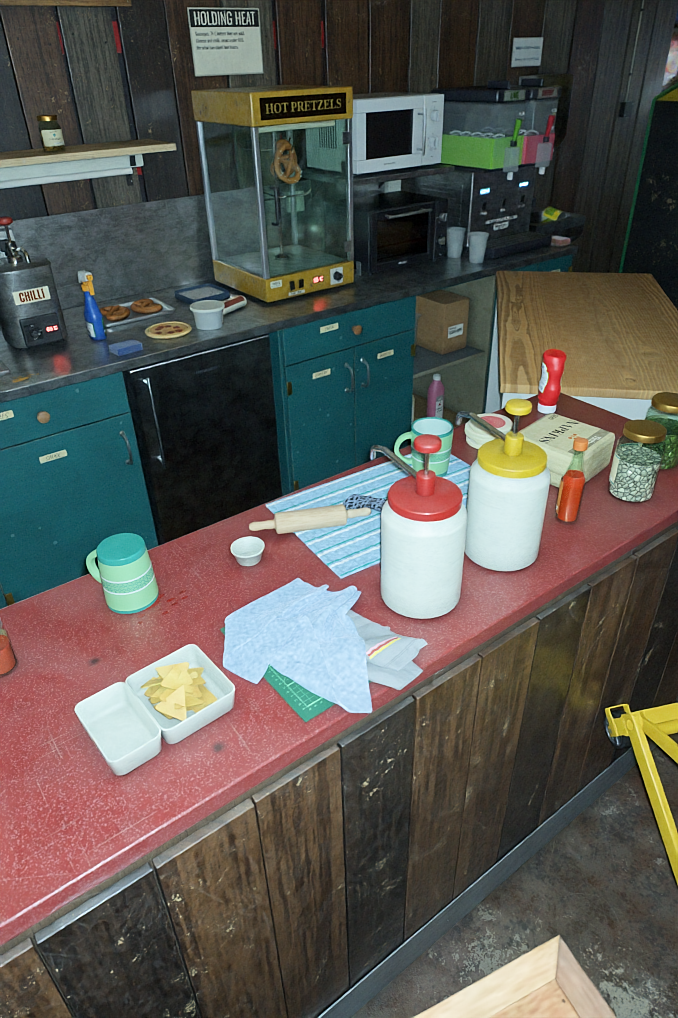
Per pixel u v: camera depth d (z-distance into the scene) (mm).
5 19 2198
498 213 3246
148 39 2460
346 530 1346
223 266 2817
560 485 1325
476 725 1216
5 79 2264
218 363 2473
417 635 1105
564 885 1681
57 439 2206
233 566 1267
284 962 1168
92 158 2302
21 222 2463
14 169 2193
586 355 2136
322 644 1059
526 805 1560
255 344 2531
